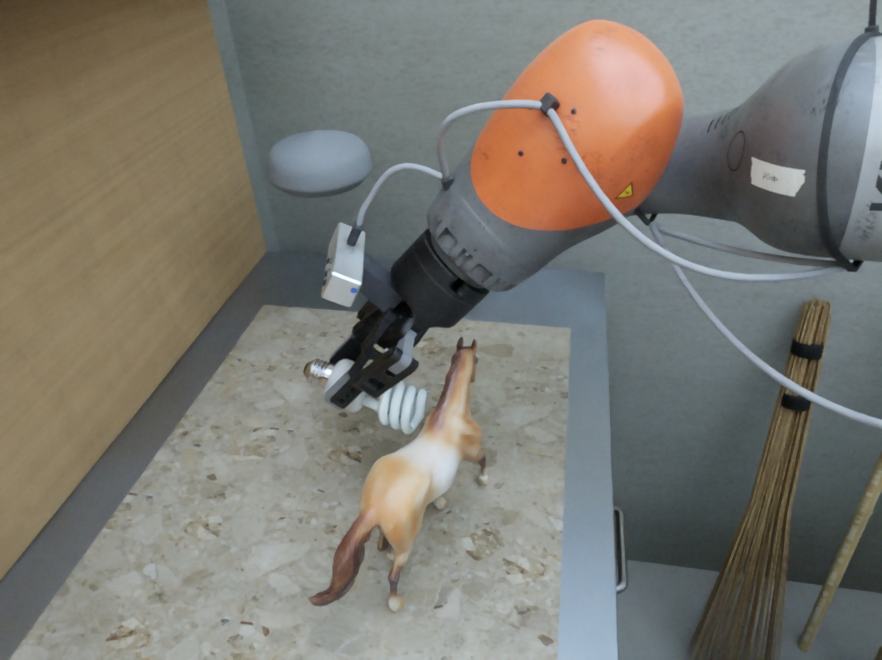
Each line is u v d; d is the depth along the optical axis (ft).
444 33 2.784
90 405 2.131
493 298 2.911
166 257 2.482
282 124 3.175
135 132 2.247
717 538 4.476
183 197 2.562
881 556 4.292
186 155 2.560
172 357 2.573
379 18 2.794
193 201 2.634
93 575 1.831
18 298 1.811
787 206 1.261
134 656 1.638
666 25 2.614
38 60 1.815
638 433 4.007
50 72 1.860
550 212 1.453
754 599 3.807
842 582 4.524
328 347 2.654
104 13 2.055
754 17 2.543
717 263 3.213
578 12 2.643
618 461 4.189
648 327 3.517
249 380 2.501
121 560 1.868
